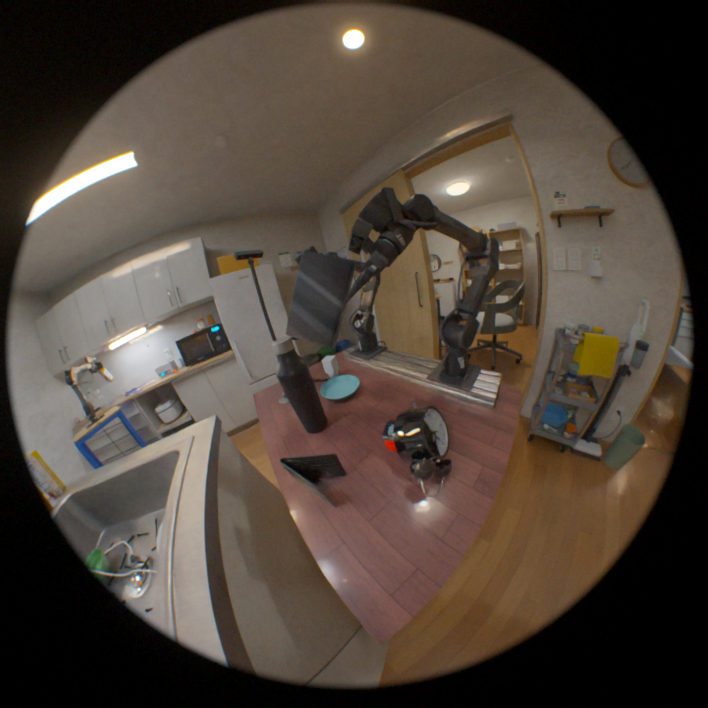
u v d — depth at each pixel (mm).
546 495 319
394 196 231
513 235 1797
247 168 769
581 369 308
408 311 1429
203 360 1228
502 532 306
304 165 958
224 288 1030
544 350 639
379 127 628
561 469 365
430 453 209
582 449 334
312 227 1948
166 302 945
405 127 615
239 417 1408
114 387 755
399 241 263
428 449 211
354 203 1351
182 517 115
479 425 291
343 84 270
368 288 744
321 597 140
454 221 281
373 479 257
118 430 593
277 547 222
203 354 1171
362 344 725
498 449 220
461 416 335
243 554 129
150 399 966
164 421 954
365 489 240
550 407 612
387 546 138
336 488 251
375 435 362
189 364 1096
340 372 716
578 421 452
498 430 257
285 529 331
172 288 959
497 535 307
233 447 416
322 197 1584
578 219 244
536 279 1774
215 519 146
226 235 1362
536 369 706
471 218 2259
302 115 453
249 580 86
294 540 315
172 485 167
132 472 166
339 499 229
